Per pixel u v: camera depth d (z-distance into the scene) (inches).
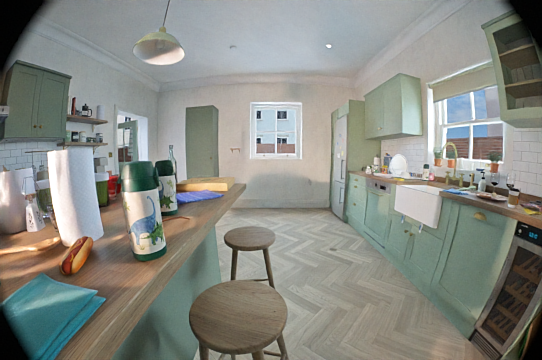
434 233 45.14
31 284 4.89
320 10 62.74
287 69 129.77
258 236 42.05
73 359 3.12
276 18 70.39
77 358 3.27
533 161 22.79
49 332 3.29
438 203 43.56
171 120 147.84
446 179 57.32
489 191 39.72
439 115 65.95
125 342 14.40
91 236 13.12
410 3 45.21
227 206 31.40
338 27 74.04
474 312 25.52
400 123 74.62
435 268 42.75
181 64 109.50
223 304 20.62
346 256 78.83
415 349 29.20
